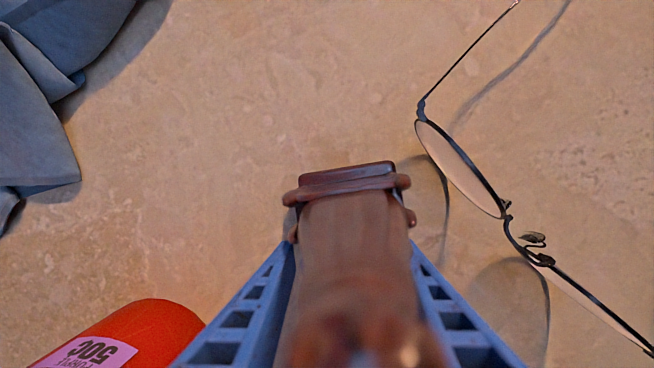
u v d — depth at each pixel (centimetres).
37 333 15.5
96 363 9.9
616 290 13.1
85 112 14.6
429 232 13.6
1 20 12.5
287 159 13.9
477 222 13.4
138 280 14.9
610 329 13.2
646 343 8.6
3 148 13.6
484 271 13.5
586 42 12.6
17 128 13.1
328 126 13.7
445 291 6.7
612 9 12.4
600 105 12.7
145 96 14.3
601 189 12.9
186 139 14.2
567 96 12.8
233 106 14.0
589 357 13.3
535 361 13.5
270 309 6.7
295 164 13.9
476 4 12.8
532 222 13.2
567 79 12.7
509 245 13.3
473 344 5.3
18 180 14.1
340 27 13.4
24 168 13.8
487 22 12.9
